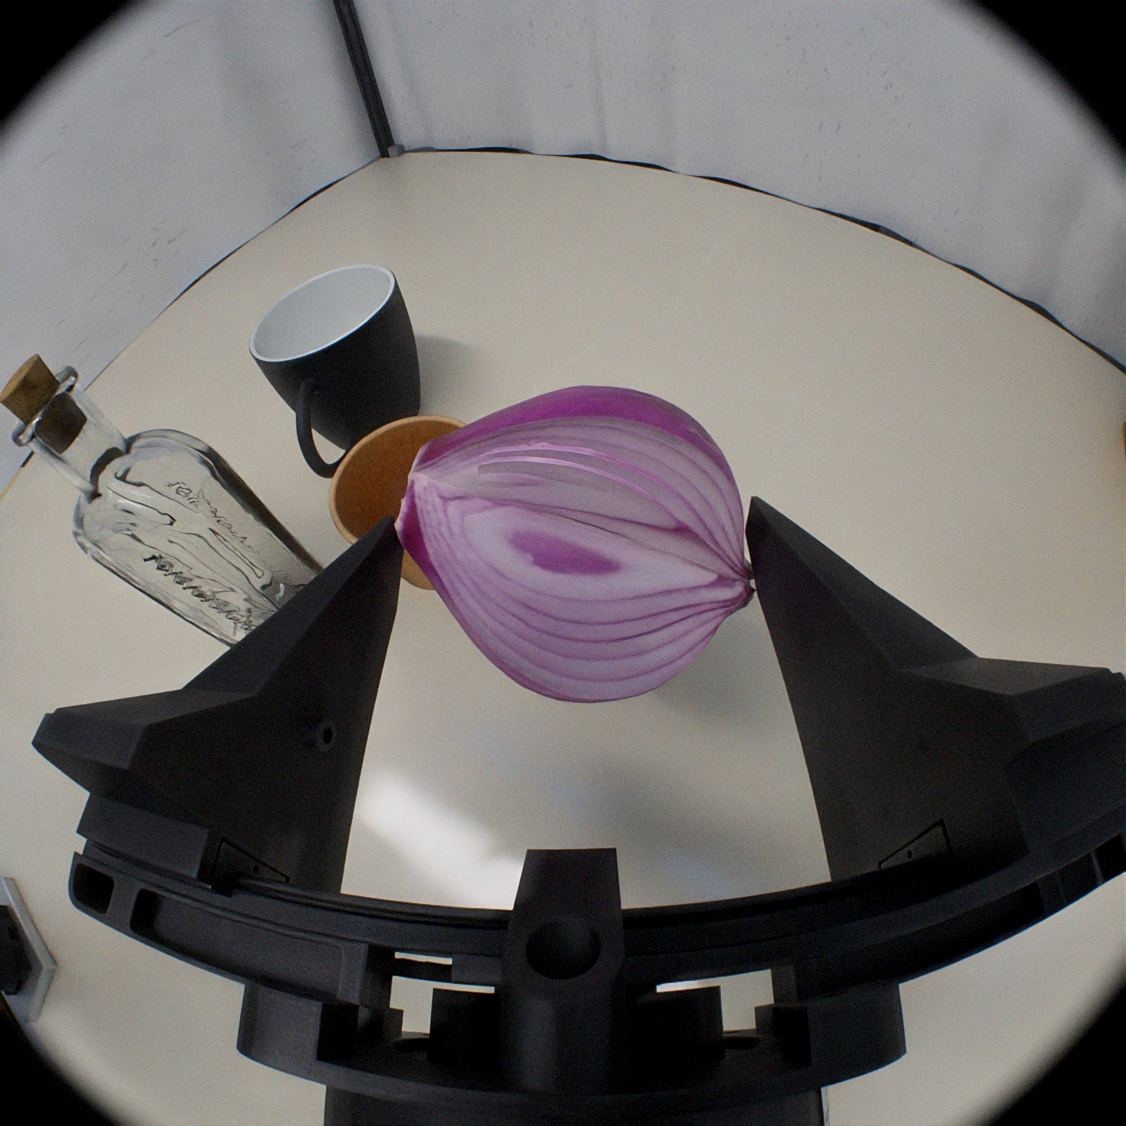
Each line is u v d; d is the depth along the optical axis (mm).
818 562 85
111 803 55
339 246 461
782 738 203
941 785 51
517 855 193
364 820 205
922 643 65
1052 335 310
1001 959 131
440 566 103
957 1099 97
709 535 108
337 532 278
